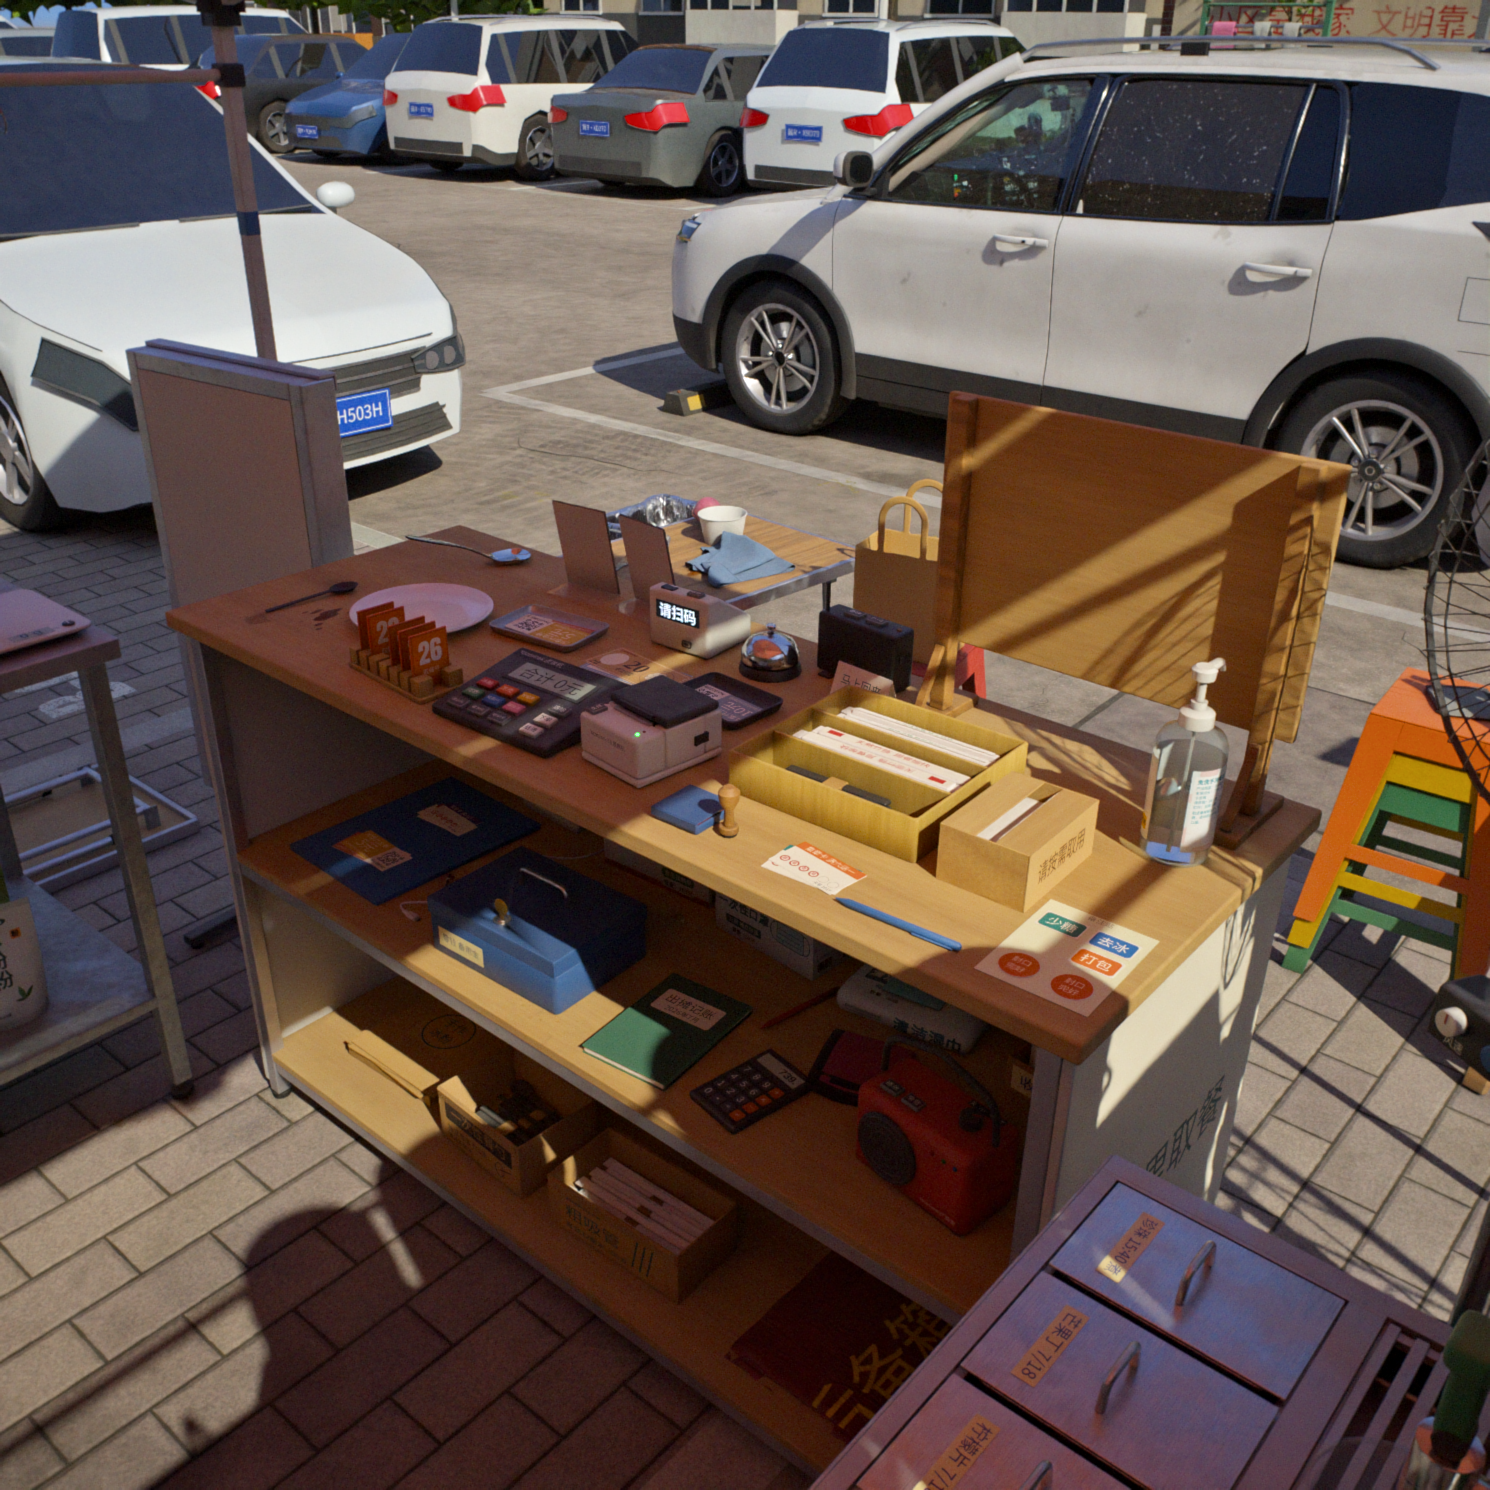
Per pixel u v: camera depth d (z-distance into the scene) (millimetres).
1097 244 5189
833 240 5932
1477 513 1245
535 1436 1892
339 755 2377
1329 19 10075
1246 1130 2434
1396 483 4881
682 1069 1778
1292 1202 2285
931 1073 1619
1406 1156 2381
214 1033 2634
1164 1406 922
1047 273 5355
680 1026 1854
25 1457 1854
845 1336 1911
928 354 5837
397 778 2473
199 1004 2711
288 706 2269
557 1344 2024
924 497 5660
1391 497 4908
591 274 10524
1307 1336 973
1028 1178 1343
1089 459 1550
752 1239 2072
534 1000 1905
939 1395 928
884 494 5690
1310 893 2768
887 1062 1619
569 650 1955
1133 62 5152
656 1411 1928
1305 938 2805
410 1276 2131
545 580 2212
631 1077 1781
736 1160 1653
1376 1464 951
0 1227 2206
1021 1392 931
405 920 2085
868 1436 901
